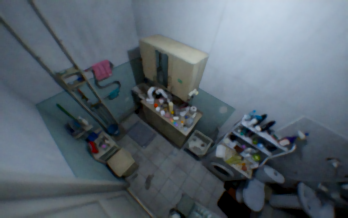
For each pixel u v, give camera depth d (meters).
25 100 1.068
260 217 1.802
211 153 2.033
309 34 0.695
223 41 1.087
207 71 1.433
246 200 1.626
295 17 0.689
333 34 0.626
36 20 0.894
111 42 1.558
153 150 2.377
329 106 0.849
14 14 0.782
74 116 1.687
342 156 0.983
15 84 0.989
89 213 0.768
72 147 1.215
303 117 1.023
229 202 1.903
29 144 0.666
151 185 1.968
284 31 0.767
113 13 1.367
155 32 1.548
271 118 1.261
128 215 1.215
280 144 1.214
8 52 0.857
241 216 1.786
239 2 0.824
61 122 1.543
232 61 1.156
